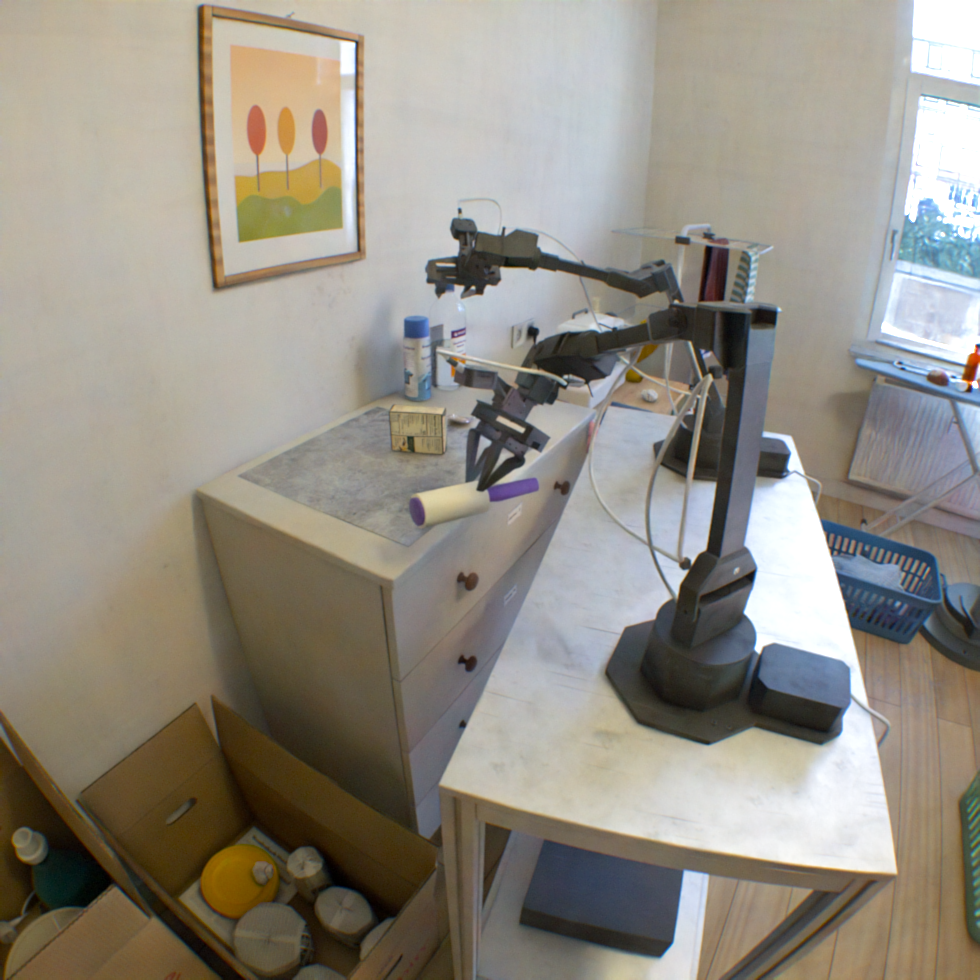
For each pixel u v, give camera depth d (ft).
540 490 4.087
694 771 1.830
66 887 2.327
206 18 2.366
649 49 7.996
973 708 5.299
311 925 3.579
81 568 2.770
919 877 3.681
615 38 6.805
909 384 6.978
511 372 6.750
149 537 3.149
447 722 3.743
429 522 2.556
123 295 2.623
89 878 2.487
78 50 1.930
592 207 7.571
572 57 5.946
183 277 2.910
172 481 3.215
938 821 4.136
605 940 3.132
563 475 4.429
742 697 2.090
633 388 7.146
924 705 5.446
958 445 8.003
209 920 3.473
